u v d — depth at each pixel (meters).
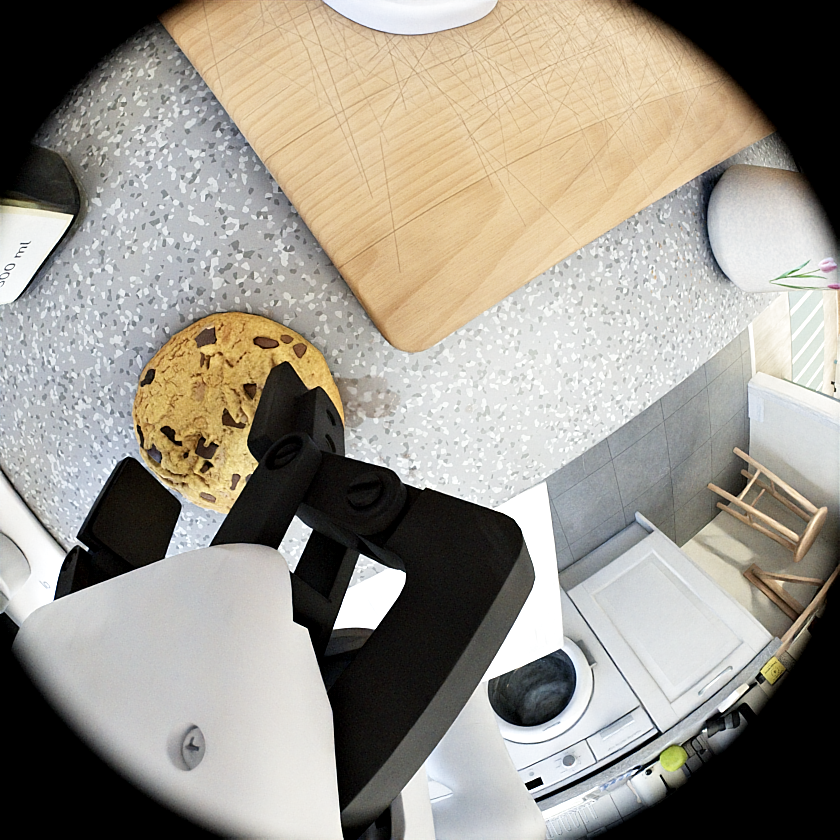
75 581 0.070
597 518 1.450
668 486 1.487
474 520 0.050
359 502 0.057
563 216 0.113
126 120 0.091
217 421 0.126
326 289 0.130
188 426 0.125
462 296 0.117
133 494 0.107
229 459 0.131
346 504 0.059
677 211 0.140
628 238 0.141
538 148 0.104
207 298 0.123
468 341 0.146
